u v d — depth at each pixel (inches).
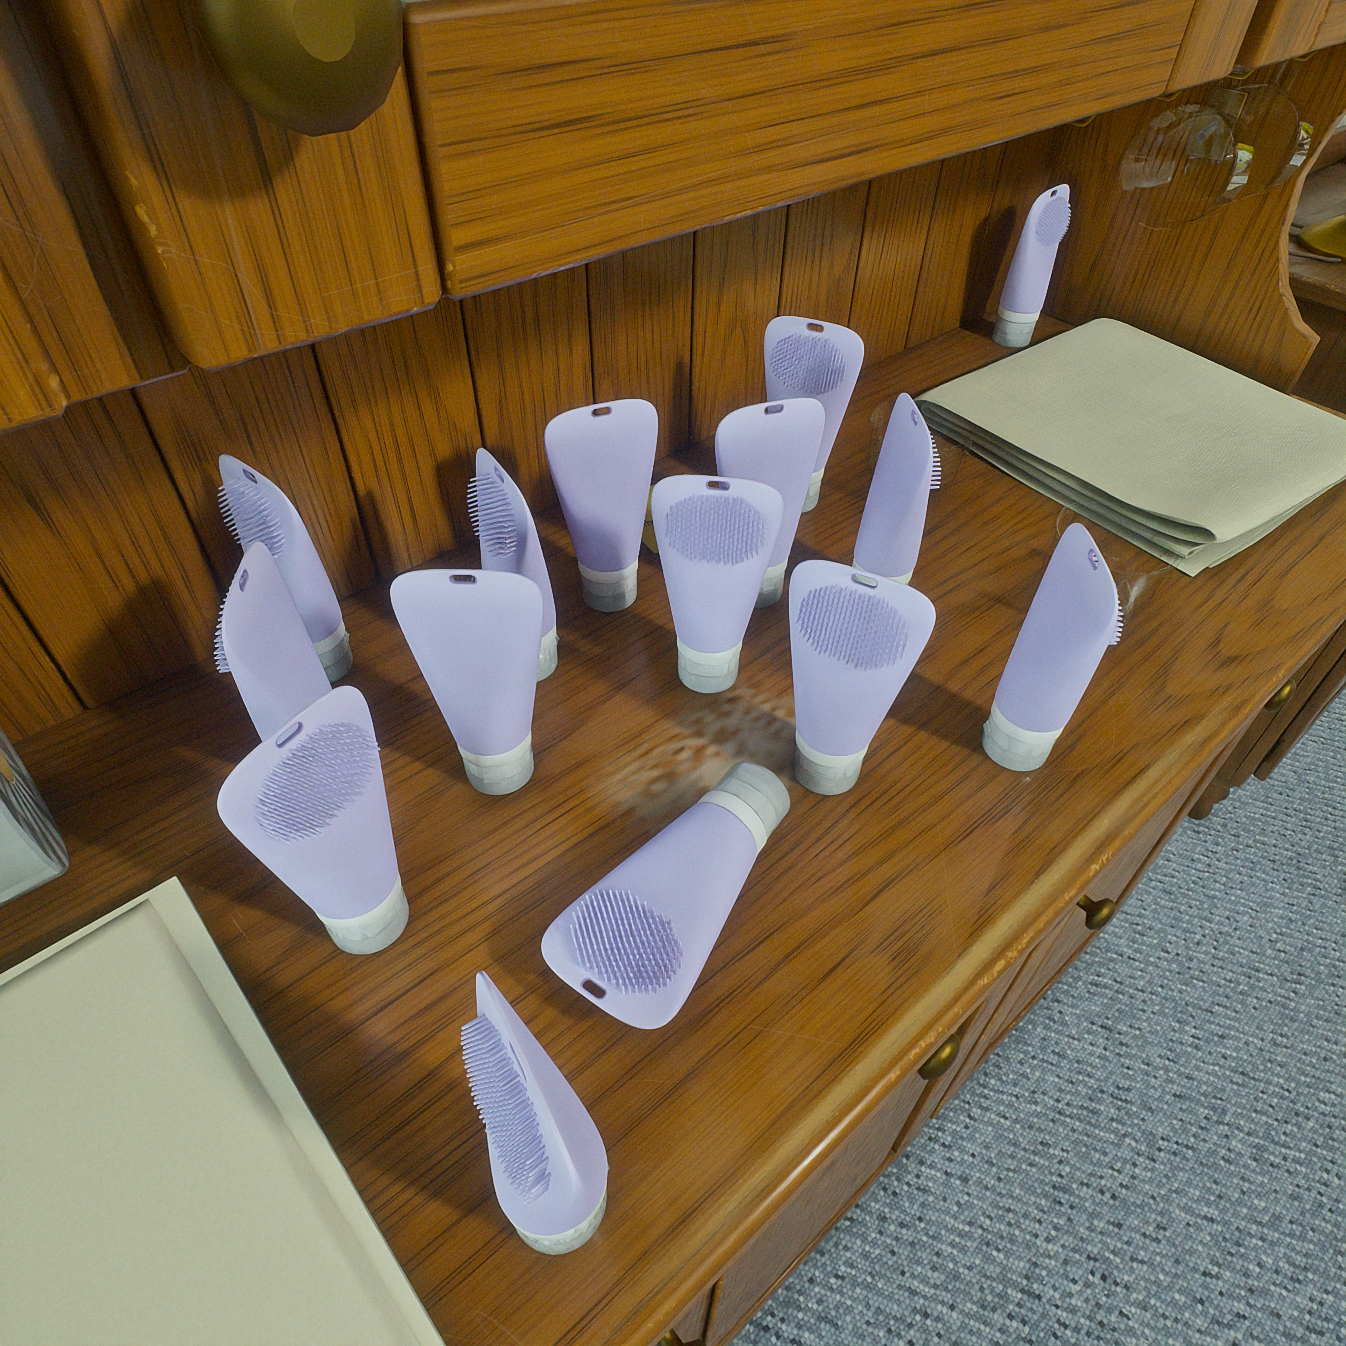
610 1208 13.82
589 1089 15.07
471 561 25.10
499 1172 11.70
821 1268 42.05
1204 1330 40.64
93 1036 15.04
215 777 19.55
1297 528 27.07
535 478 25.93
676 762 20.12
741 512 18.46
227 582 21.31
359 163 6.84
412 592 16.16
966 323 36.93
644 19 7.73
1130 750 20.66
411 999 16.11
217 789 19.33
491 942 16.93
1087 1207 44.09
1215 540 24.57
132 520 19.07
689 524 18.79
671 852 16.61
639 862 16.60
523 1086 10.08
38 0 5.56
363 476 22.17
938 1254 42.55
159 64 5.73
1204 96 30.02
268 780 13.22
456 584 16.08
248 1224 13.15
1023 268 33.05
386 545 23.76
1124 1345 40.19
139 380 7.37
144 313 7.13
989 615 23.92
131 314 7.08
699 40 8.19
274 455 20.36
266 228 6.66
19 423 6.34
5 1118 14.10
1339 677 49.69
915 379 33.35
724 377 28.90
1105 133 32.82
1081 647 16.82
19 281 6.49
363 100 5.64
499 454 24.59
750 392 30.16
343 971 16.46
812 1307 40.96
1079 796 19.68
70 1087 14.46
